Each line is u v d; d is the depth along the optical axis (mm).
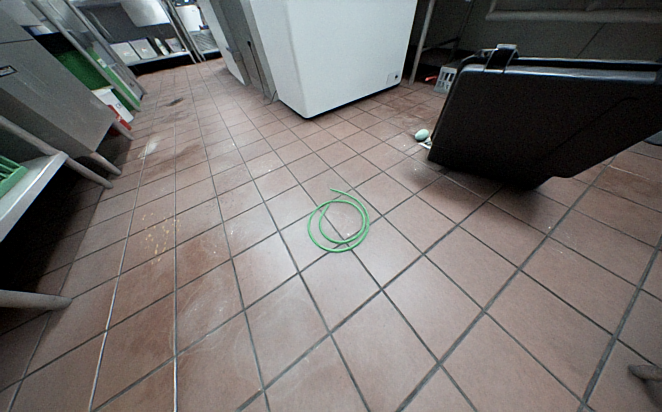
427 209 677
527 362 387
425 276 522
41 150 754
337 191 773
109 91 1492
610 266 492
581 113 404
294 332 464
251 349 450
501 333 423
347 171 868
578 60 368
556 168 527
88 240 743
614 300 442
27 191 617
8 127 675
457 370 390
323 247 603
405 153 917
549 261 515
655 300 434
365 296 503
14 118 725
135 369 447
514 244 557
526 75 406
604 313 428
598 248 525
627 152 767
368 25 1047
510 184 702
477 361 396
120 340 492
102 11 2844
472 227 609
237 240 669
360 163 899
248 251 634
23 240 780
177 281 588
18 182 656
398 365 404
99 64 1566
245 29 1296
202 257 637
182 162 1077
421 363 403
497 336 420
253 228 698
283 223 701
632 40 959
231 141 1191
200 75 2662
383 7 1029
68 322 536
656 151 754
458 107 543
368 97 1457
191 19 3013
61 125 819
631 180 670
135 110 1849
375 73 1292
